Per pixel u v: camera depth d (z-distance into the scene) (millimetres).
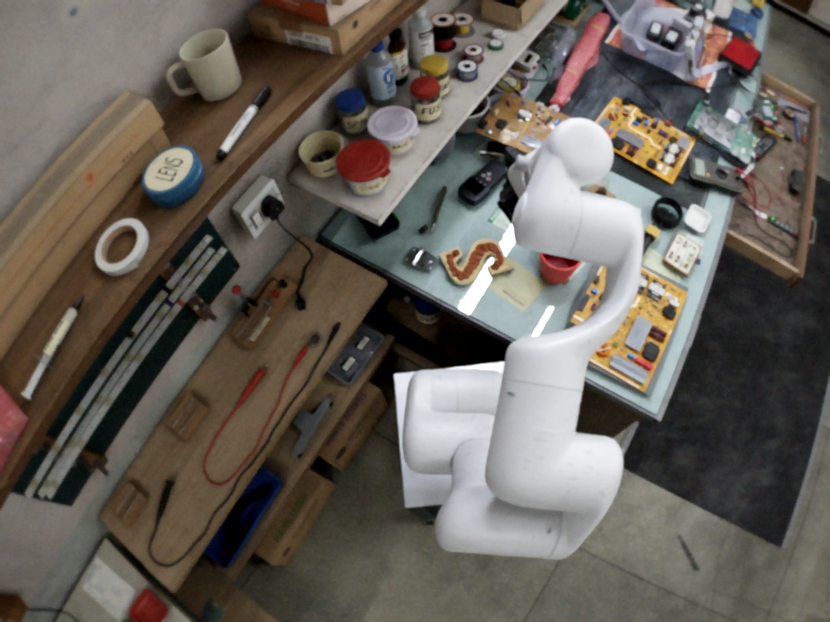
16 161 509
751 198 1433
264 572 1651
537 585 1603
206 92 676
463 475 664
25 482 707
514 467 473
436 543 1692
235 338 1121
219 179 624
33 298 540
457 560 1661
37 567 792
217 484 982
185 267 860
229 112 683
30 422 483
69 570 898
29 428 479
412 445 725
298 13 704
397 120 1062
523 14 1254
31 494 673
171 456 1013
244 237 1060
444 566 1653
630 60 1604
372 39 744
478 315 1214
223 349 1124
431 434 726
